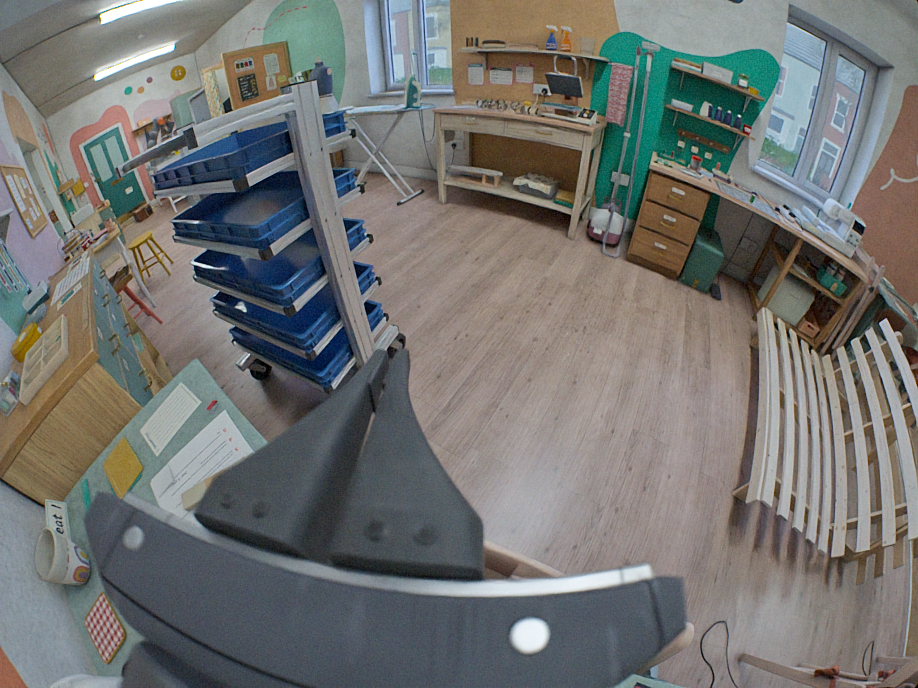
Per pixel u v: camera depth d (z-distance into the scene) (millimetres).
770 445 842
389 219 2607
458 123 2159
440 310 1778
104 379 441
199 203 888
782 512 665
